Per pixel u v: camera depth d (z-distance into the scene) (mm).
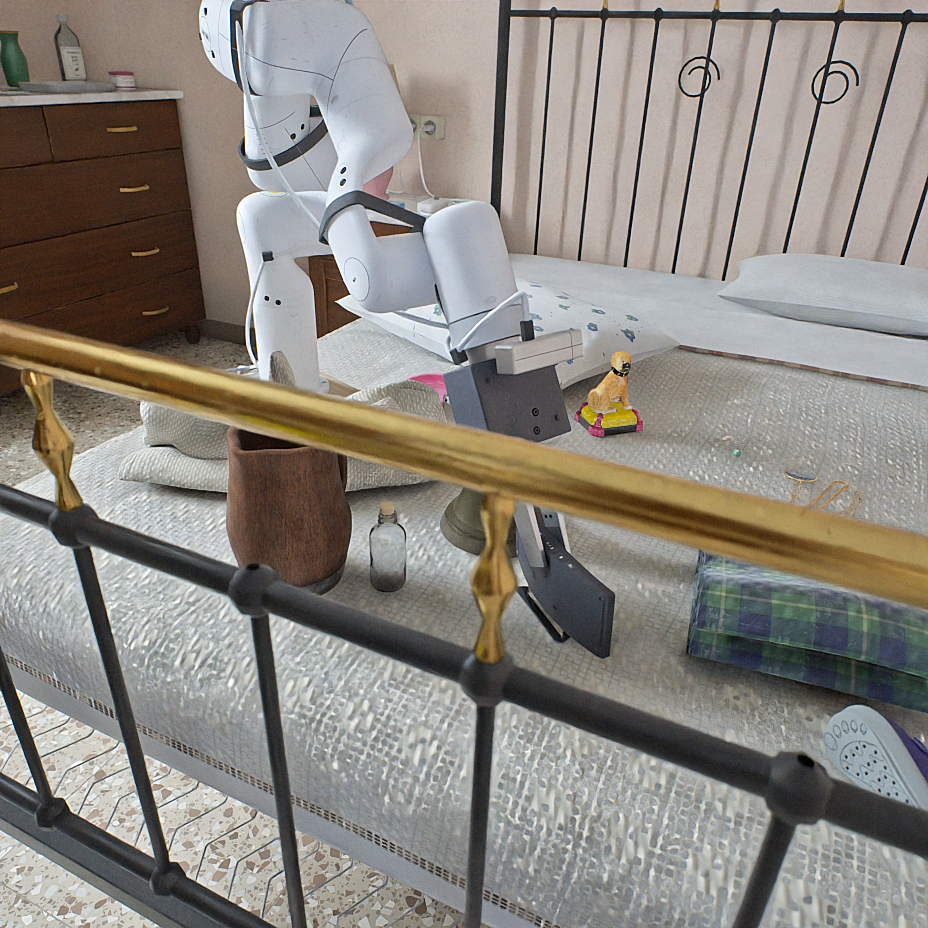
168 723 768
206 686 715
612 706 337
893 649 657
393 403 1004
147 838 1151
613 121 2104
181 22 2563
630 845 573
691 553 902
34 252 2300
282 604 398
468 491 890
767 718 687
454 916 1060
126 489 989
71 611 790
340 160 765
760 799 611
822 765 309
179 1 2532
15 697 619
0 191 2164
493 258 702
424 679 707
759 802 600
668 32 1956
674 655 756
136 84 2752
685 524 269
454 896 696
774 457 1120
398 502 983
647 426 1207
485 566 326
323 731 677
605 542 915
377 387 1070
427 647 368
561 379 1203
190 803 1206
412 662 371
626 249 2177
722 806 595
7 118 2134
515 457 294
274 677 444
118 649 757
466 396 711
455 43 2200
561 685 348
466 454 301
